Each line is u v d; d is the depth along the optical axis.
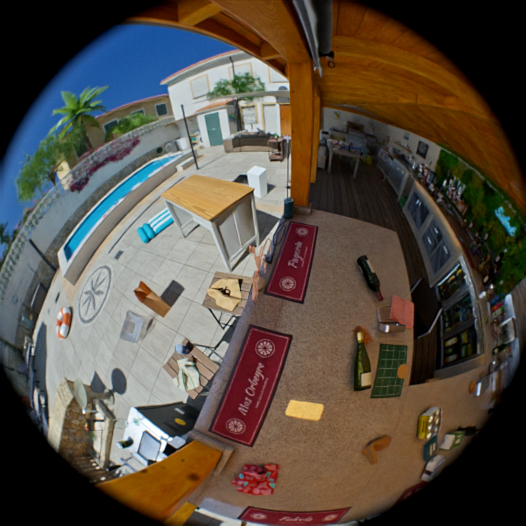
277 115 5.816
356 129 4.948
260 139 4.847
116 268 2.339
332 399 0.500
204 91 5.012
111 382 1.093
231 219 1.610
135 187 3.696
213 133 6.451
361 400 0.460
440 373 0.701
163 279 2.106
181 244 2.503
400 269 0.860
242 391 0.567
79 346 1.295
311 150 0.847
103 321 1.670
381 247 0.989
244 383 0.591
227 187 1.687
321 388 0.544
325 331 0.711
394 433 0.251
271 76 3.926
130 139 4.773
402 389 0.417
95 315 1.723
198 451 0.278
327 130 5.665
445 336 0.917
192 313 1.780
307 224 1.164
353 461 0.219
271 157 4.419
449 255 1.177
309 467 0.259
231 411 0.503
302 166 0.959
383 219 2.566
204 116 5.623
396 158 3.075
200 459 0.229
